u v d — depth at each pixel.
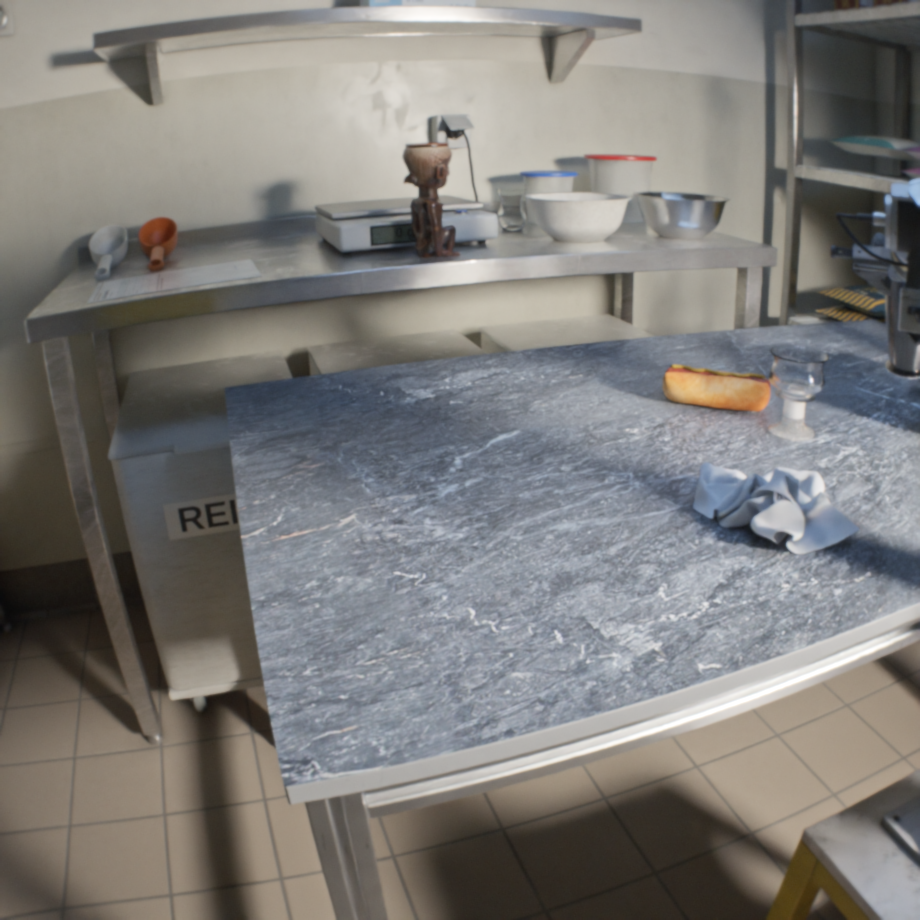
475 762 0.493
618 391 1.121
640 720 0.544
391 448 0.946
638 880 1.172
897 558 0.673
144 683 1.415
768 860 1.177
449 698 0.533
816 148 2.140
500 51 1.755
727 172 2.076
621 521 0.765
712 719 0.573
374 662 0.572
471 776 0.519
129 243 1.635
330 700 0.531
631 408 1.056
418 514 0.789
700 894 1.129
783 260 2.093
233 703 1.614
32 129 1.463
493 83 1.783
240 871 1.190
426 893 1.165
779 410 1.042
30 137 1.468
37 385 1.686
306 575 0.685
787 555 0.692
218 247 1.636
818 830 0.705
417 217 1.342
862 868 0.648
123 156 1.567
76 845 1.198
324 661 0.572
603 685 0.541
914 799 0.709
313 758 0.477
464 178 1.855
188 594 1.384
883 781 1.308
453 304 1.970
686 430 0.979
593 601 0.640
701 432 0.972
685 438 0.955
